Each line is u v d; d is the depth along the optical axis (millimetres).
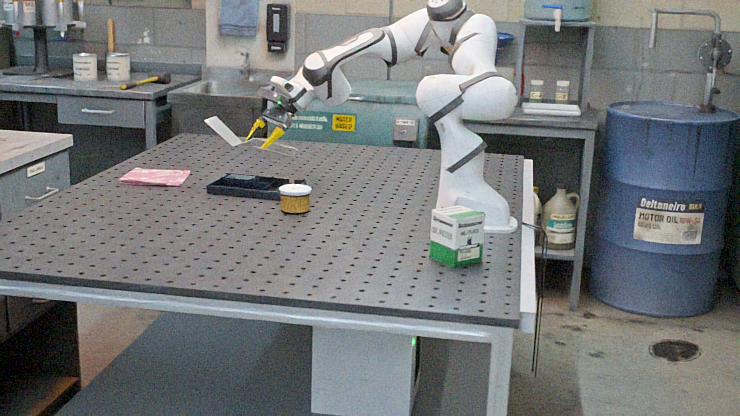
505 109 2240
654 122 3790
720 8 4194
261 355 2927
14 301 2627
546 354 3559
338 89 2562
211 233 2215
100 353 3438
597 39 4322
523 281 1958
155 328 3110
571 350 3604
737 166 4238
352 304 1791
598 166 4472
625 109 4112
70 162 4963
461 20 2430
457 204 2301
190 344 2992
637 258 3954
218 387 2700
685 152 3783
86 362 3358
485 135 4531
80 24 4540
